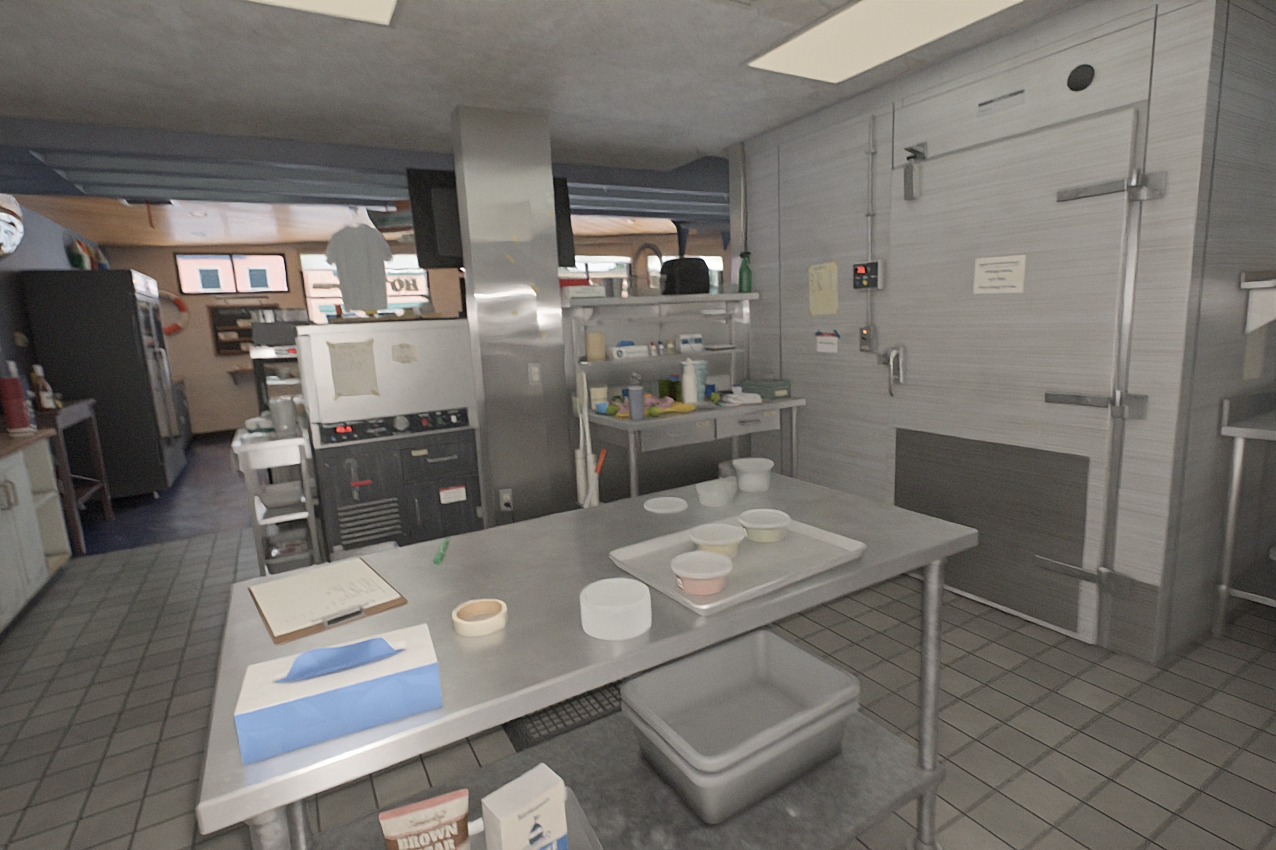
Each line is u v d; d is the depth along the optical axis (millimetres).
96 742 2213
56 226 6083
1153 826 1654
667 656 1023
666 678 1711
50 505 3804
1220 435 2423
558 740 1732
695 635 1048
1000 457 2718
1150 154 2174
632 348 3469
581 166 4329
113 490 5396
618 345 3482
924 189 2873
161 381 5943
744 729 1671
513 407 3345
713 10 2209
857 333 3358
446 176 3350
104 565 3955
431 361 3264
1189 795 1749
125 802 1919
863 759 1603
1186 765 1859
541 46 2433
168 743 2189
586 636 1043
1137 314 2264
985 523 2814
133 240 7498
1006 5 2256
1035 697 2208
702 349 3865
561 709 2259
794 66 2730
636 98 3069
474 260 3151
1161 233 2175
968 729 2061
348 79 2662
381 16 2114
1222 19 2022
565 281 3483
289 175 3810
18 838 1800
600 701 2295
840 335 3460
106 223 6326
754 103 3230
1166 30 2096
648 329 3757
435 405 3301
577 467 3369
